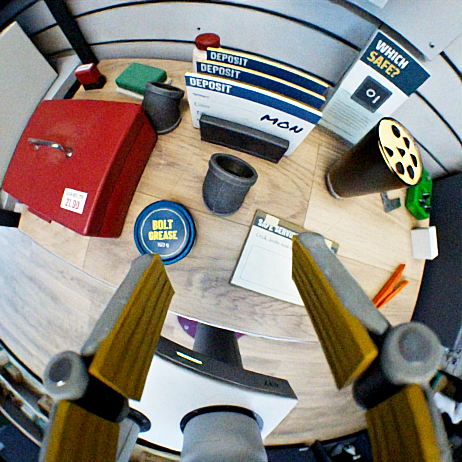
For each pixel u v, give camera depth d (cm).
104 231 21.9
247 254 27.8
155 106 23.3
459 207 24.6
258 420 24.4
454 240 25.0
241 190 22.4
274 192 29.5
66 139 18.9
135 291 6.0
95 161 19.0
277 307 27.7
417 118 23.8
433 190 34.0
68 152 18.3
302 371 109.7
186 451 15.1
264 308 27.5
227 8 18.3
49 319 97.5
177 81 30.6
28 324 93.2
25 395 61.9
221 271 27.7
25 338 90.1
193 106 23.1
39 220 25.6
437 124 21.3
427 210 28.1
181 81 30.6
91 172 18.8
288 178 30.0
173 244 24.1
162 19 21.2
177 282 27.0
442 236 29.0
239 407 24.6
